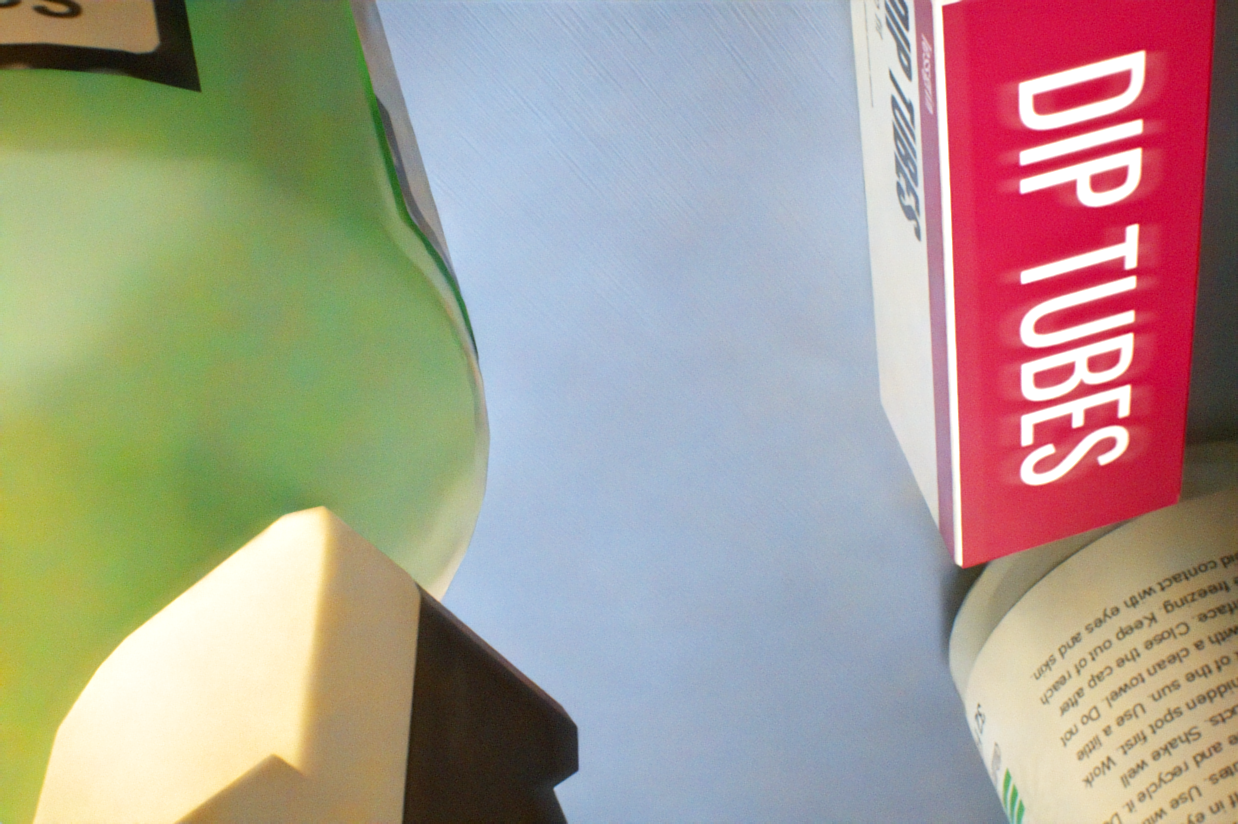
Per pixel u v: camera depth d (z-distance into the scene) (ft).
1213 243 1.300
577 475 1.304
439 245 0.683
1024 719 1.388
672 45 1.098
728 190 1.176
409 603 0.297
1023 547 1.236
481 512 1.306
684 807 1.582
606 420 1.277
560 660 1.425
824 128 1.162
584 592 1.382
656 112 1.126
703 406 1.289
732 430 1.310
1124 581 1.362
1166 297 1.117
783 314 1.252
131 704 0.303
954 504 1.200
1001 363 1.121
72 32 0.606
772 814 1.618
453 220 1.143
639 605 1.405
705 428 1.303
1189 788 1.270
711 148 1.152
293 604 0.287
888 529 1.414
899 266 1.166
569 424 1.272
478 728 0.292
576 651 1.422
